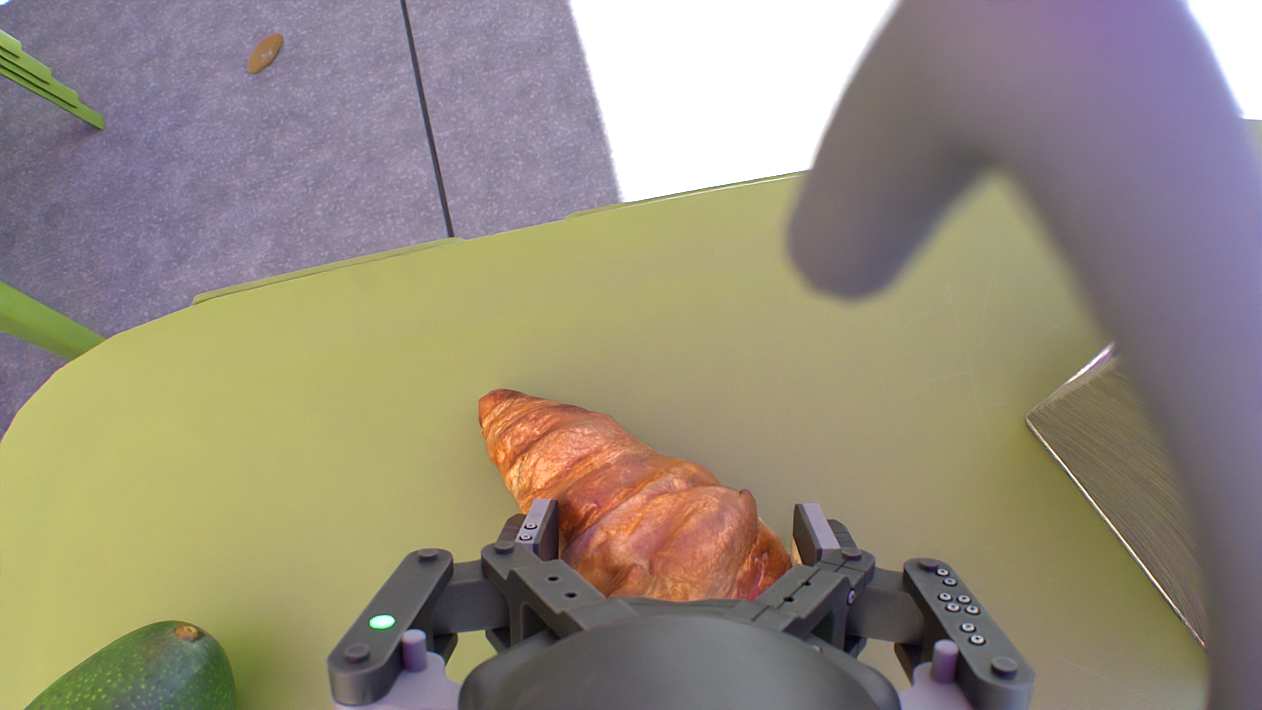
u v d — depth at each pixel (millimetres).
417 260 314
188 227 1140
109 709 215
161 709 222
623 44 1176
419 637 157
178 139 1186
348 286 313
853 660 152
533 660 119
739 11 1182
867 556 197
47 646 280
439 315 308
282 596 281
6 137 1220
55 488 299
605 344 300
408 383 300
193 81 1217
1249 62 1115
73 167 1189
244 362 308
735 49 1162
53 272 1137
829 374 291
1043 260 298
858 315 297
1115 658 257
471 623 196
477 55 1188
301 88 1195
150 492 295
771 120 1125
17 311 914
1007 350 290
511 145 1139
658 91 1149
